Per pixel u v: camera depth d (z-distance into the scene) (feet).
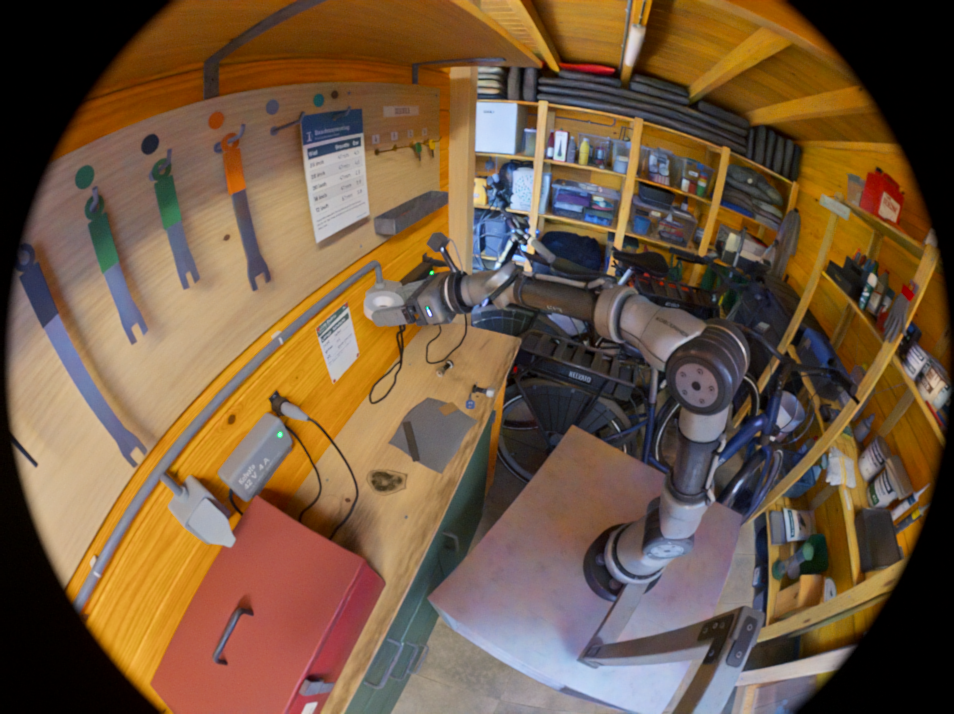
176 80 0.501
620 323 1.054
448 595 1.755
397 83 1.761
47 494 0.298
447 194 2.714
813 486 3.863
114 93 0.283
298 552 1.254
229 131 0.878
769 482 3.930
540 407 4.309
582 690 1.207
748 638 0.380
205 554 1.199
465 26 0.966
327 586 1.153
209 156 0.848
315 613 1.040
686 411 0.968
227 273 1.180
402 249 2.727
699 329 0.866
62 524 0.334
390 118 1.875
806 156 4.415
